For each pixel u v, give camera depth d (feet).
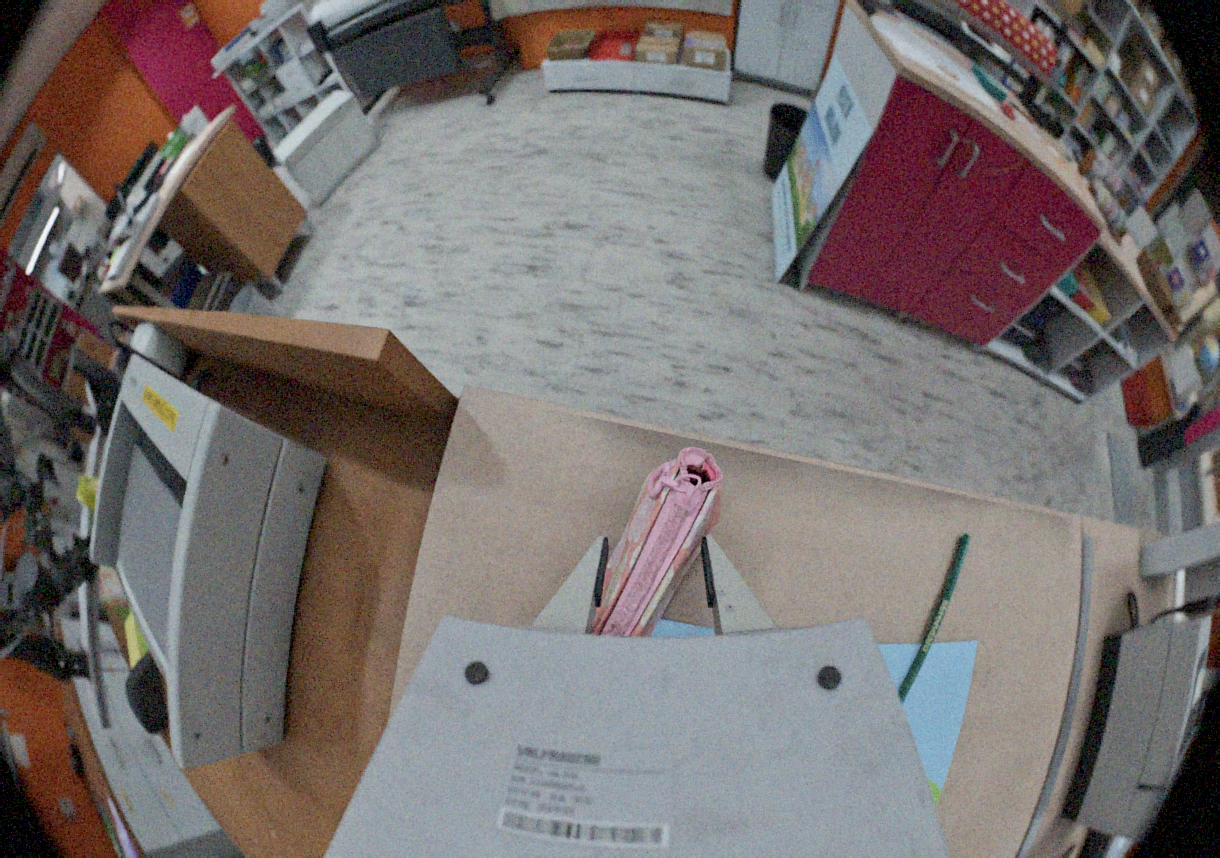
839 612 0.601
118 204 3.693
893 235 2.943
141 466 0.709
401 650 0.666
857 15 1.999
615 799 0.173
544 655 0.281
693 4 4.767
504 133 5.958
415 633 0.676
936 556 0.593
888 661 0.545
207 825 1.211
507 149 5.765
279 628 0.713
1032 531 0.539
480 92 6.053
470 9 6.307
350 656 0.756
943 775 0.409
